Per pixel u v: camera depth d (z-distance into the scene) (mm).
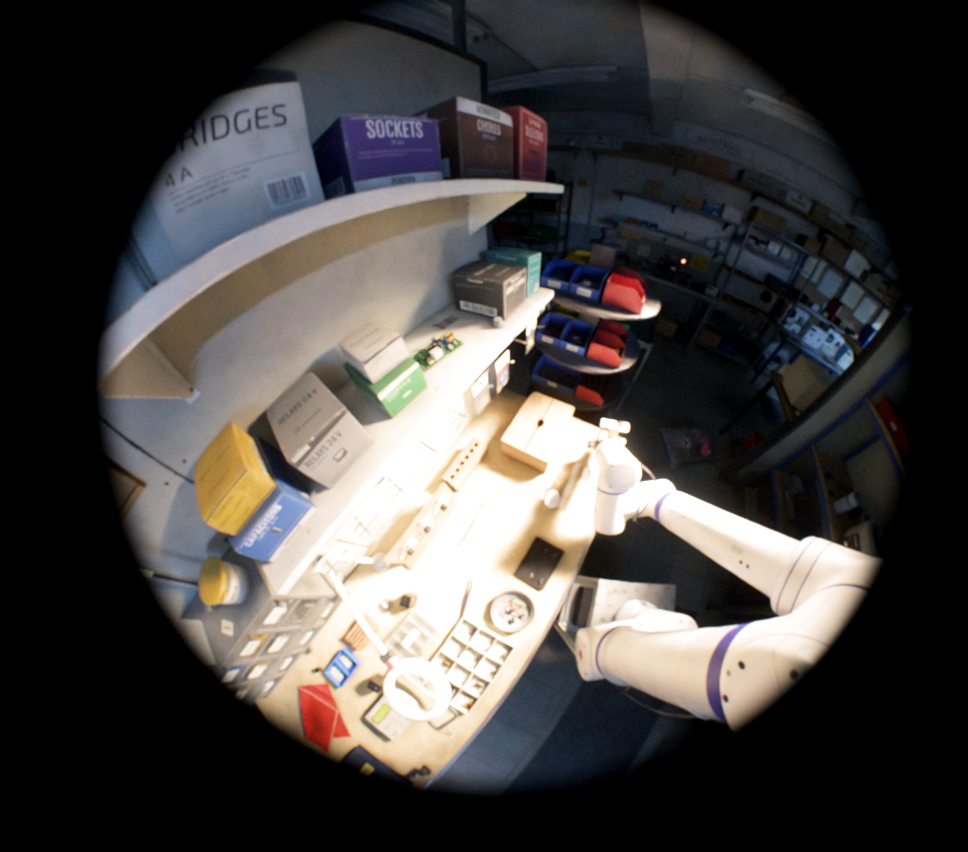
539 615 493
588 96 1247
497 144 246
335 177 141
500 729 460
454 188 206
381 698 256
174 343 112
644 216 2230
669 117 977
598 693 586
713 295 2026
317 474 227
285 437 207
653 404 2027
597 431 943
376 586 524
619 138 1687
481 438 930
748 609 537
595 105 1429
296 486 228
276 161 77
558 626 824
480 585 559
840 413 554
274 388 269
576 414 1365
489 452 886
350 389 382
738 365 2462
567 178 2358
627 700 519
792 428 823
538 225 2973
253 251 84
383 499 625
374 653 369
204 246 63
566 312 1127
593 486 778
